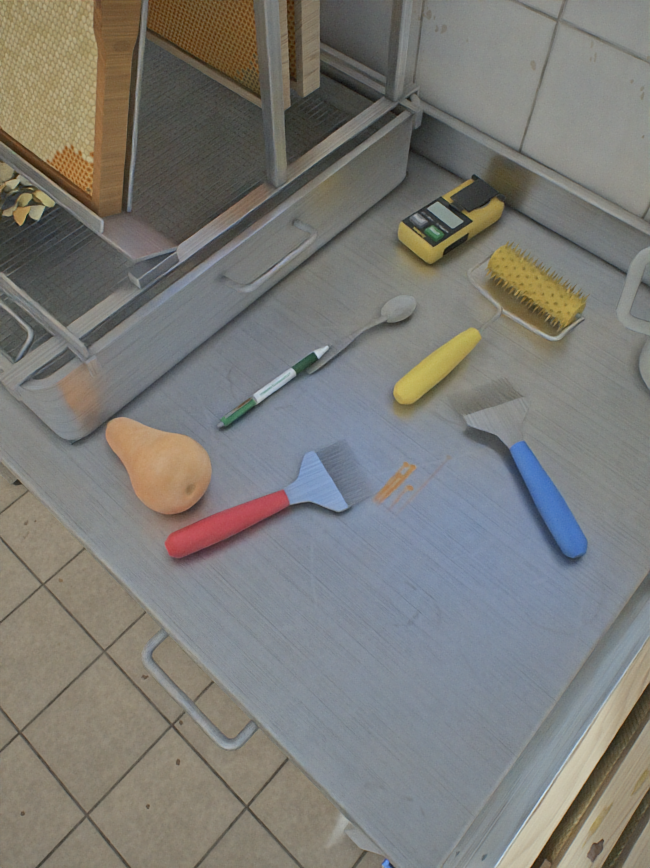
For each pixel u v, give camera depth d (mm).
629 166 690
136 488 581
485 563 594
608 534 607
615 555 598
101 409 644
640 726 594
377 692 543
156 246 604
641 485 630
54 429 641
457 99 780
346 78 797
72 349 579
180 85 852
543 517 603
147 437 595
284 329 719
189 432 659
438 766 517
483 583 586
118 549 601
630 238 723
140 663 1377
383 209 806
